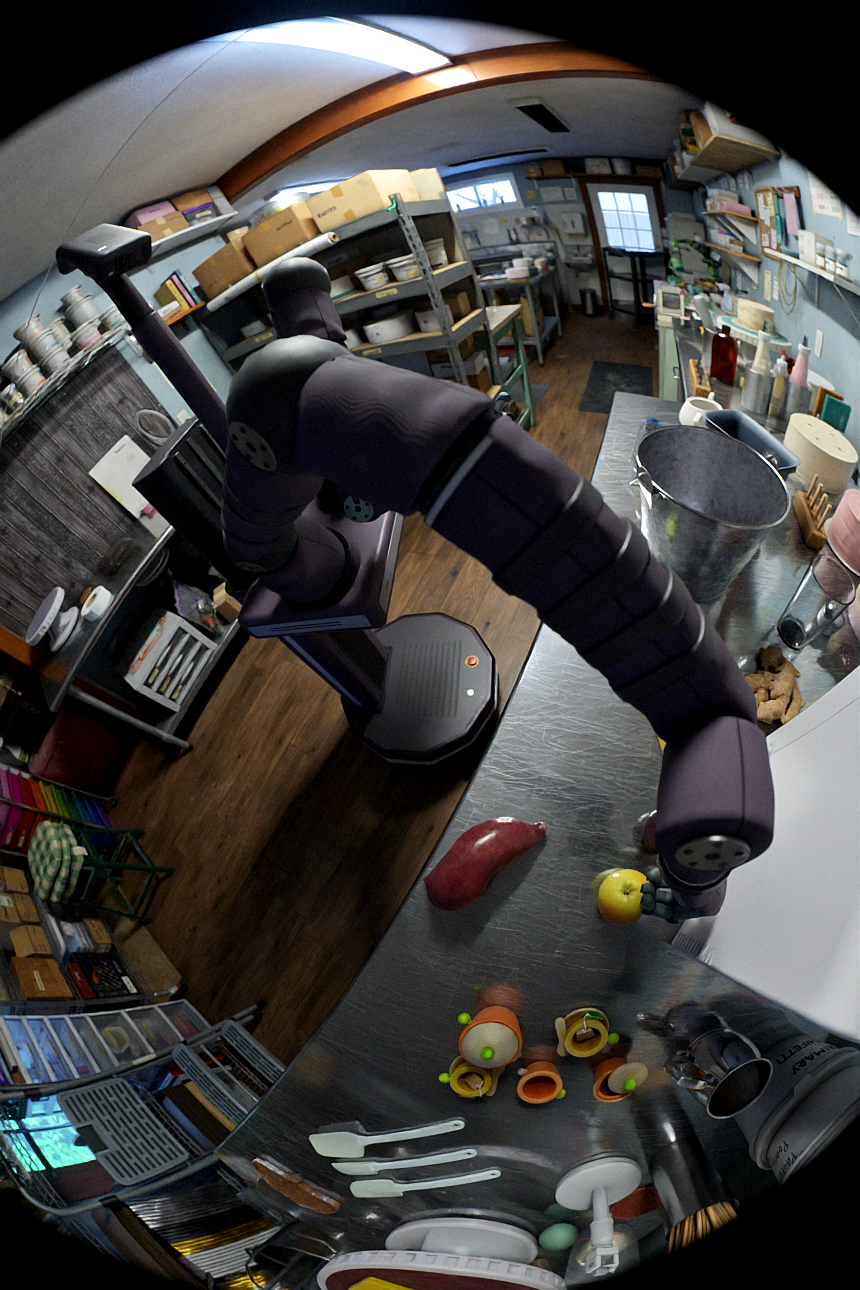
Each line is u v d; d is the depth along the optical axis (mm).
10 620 1331
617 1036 249
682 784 161
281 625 721
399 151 1097
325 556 599
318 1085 339
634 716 459
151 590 1886
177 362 417
